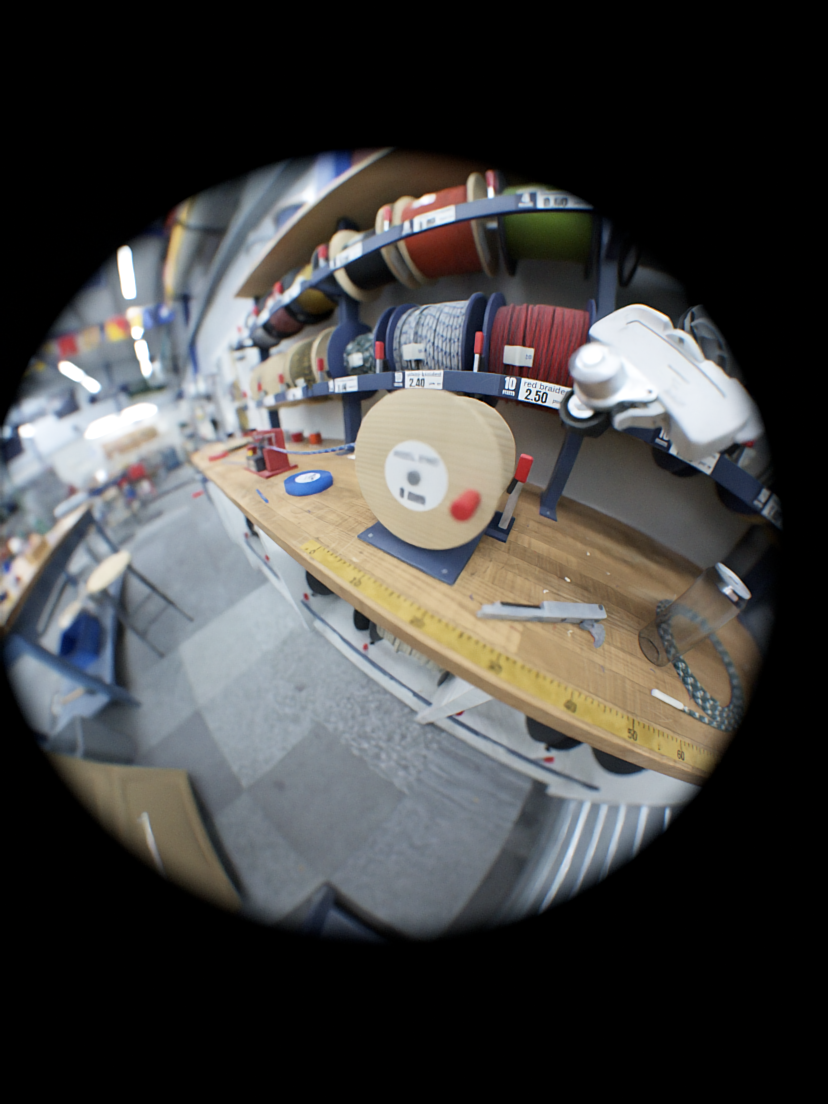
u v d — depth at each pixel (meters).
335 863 0.265
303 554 0.317
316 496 0.482
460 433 0.178
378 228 0.182
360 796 0.496
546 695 0.145
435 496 0.236
